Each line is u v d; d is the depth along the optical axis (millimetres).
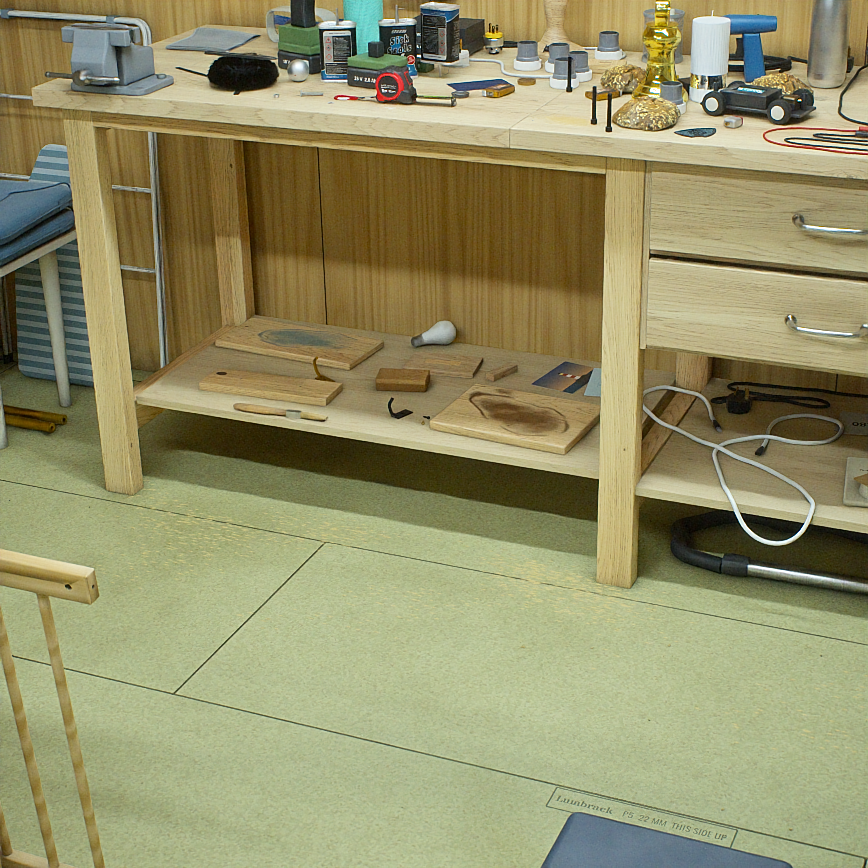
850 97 3004
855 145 2701
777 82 2970
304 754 2720
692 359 3536
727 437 3295
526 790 2620
